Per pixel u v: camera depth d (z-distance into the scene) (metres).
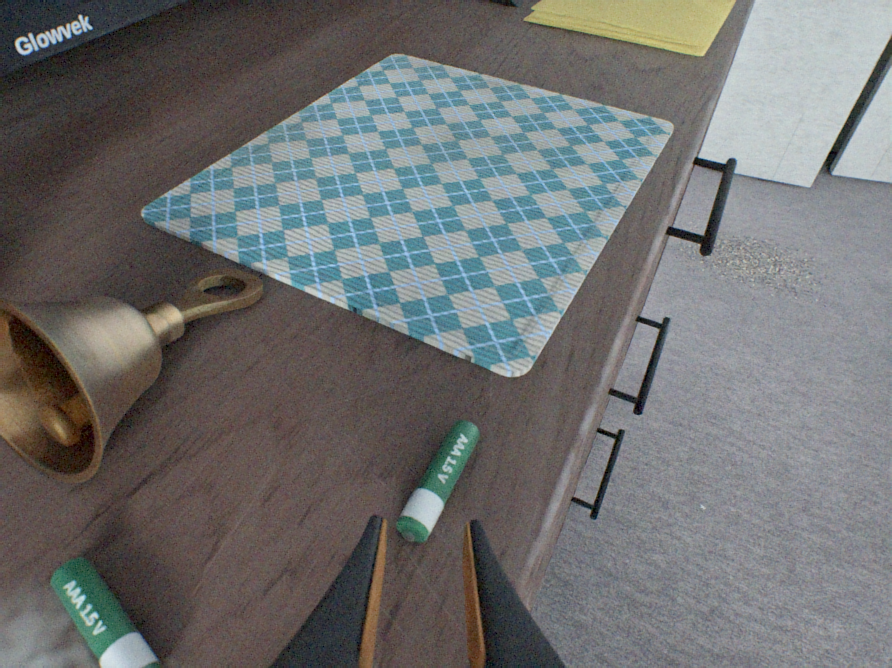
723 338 1.457
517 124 0.372
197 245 0.285
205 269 0.273
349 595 0.128
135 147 0.347
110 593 0.166
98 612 0.159
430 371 0.234
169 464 0.203
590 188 0.323
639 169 0.338
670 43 0.471
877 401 1.332
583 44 0.475
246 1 0.523
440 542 0.186
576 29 0.493
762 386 1.354
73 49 0.441
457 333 0.245
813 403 1.324
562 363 0.239
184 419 0.216
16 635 0.165
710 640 0.976
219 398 0.223
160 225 0.290
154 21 0.484
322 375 0.231
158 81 0.408
